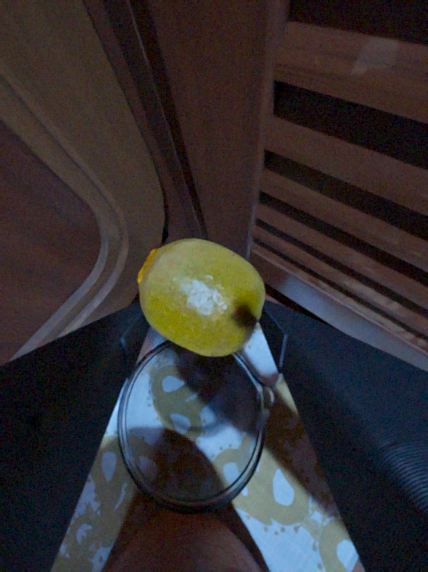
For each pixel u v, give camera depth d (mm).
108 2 88
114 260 182
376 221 75
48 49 79
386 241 77
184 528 169
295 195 88
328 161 67
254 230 133
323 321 251
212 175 111
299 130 67
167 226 227
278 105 67
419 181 56
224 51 58
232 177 101
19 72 77
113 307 209
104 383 54
